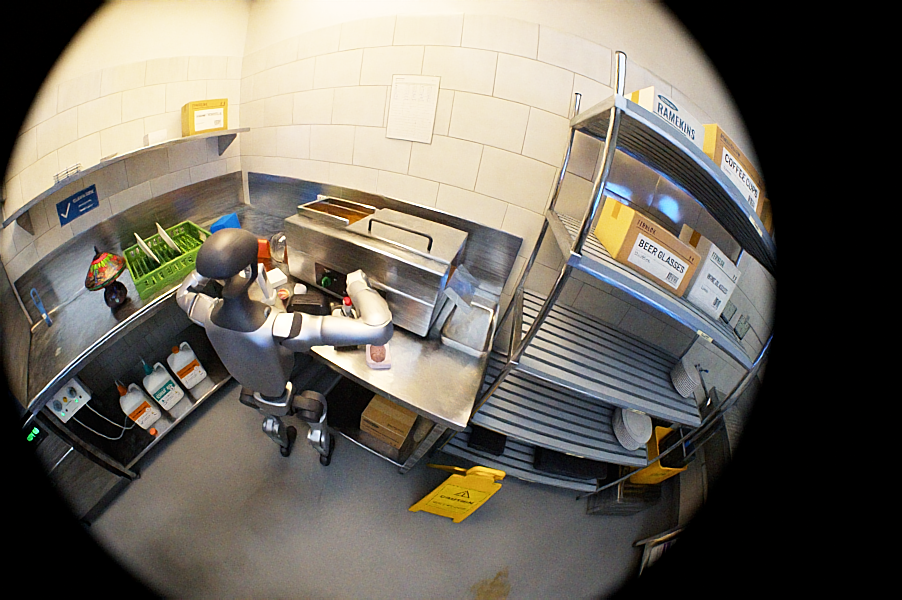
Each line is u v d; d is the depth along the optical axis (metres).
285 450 1.069
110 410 0.727
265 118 1.243
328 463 1.078
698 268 0.291
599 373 0.566
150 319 1.215
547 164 0.727
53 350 0.310
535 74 0.573
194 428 1.043
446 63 0.706
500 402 0.888
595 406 0.816
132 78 0.510
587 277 0.817
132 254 0.950
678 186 0.398
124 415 0.764
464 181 0.927
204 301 0.503
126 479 0.500
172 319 1.402
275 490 0.892
